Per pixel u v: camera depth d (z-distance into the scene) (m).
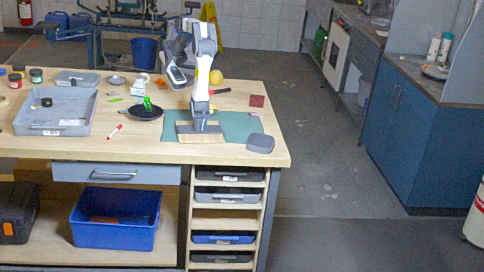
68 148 1.847
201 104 2.004
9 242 2.251
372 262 2.741
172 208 2.663
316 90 5.125
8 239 2.241
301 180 3.454
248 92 2.566
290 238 2.854
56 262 2.204
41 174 2.525
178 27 2.081
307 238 2.871
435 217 3.216
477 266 2.797
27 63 4.925
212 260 2.275
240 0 5.905
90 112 2.136
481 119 2.863
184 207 3.015
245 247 2.233
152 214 2.567
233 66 5.538
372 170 3.698
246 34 6.116
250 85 2.662
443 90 2.751
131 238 2.279
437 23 3.513
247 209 2.299
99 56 4.826
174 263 2.281
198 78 1.936
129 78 2.558
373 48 3.779
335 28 4.721
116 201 2.522
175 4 5.844
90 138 1.935
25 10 5.526
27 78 2.412
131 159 1.880
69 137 1.924
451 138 2.906
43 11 5.716
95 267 2.474
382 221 3.110
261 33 6.131
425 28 3.522
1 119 1.996
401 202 3.310
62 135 1.918
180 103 2.340
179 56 2.179
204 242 2.214
